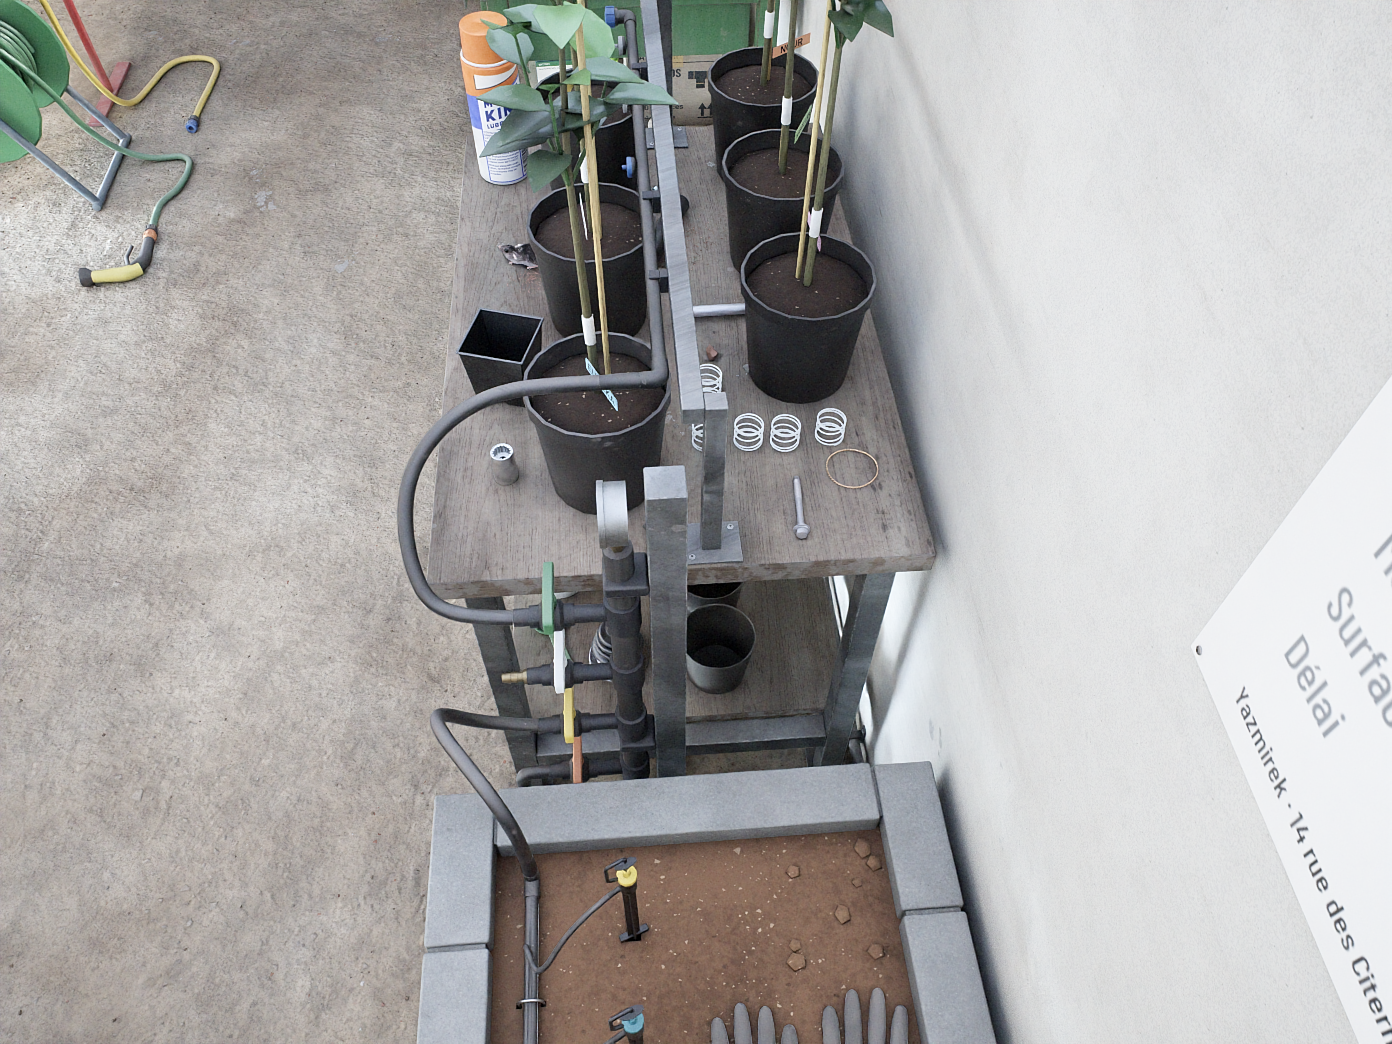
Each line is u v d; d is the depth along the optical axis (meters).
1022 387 1.017
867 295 1.354
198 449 2.316
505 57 0.932
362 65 3.286
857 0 1.054
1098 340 0.849
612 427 1.190
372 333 2.546
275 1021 1.612
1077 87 0.860
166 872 1.749
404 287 2.649
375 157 2.988
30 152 2.691
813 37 1.946
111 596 2.080
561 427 1.193
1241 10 0.633
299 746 1.889
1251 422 0.646
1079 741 0.931
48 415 2.374
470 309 1.527
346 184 2.910
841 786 1.324
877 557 1.264
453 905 1.231
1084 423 0.883
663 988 1.211
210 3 3.516
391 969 1.659
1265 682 0.640
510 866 1.295
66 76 2.825
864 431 1.387
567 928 1.251
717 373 1.451
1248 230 0.638
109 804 1.820
